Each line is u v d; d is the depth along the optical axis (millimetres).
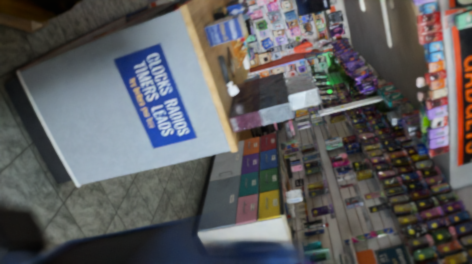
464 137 2699
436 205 2705
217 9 1663
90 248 58
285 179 3608
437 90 2515
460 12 1980
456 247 2217
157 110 1352
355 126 4214
